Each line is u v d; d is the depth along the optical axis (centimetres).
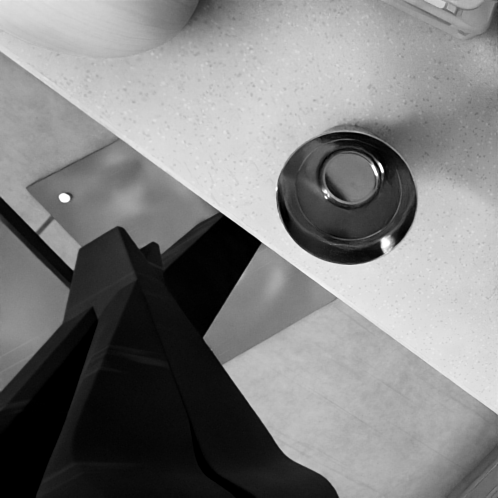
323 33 21.3
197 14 19.9
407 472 140.2
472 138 24.6
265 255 109.3
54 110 91.7
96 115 20.0
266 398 121.3
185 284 66.6
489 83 24.0
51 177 93.9
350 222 19.0
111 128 20.3
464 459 144.5
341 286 25.1
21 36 14.8
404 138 23.7
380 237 17.6
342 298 25.4
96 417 6.3
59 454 5.8
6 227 22.8
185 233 103.4
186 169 21.5
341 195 20.1
